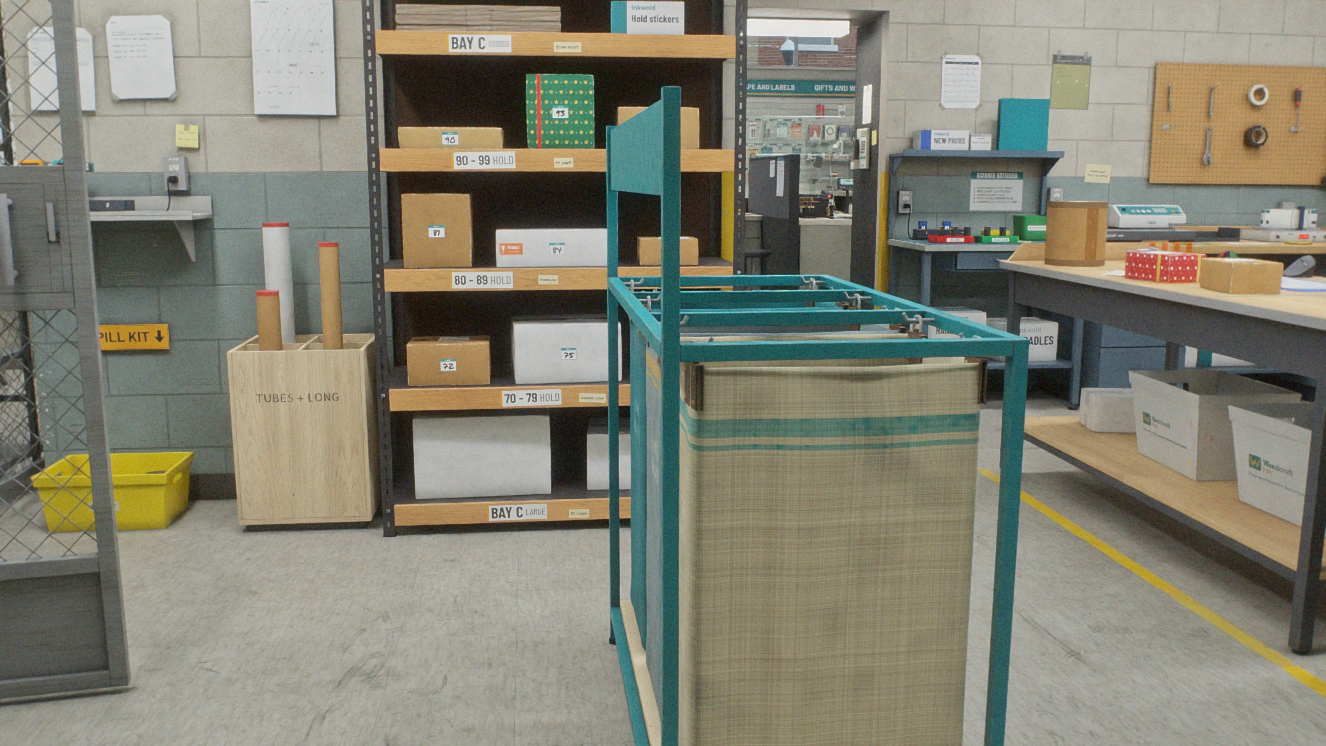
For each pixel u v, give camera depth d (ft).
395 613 9.964
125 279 12.924
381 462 11.961
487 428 12.241
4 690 8.082
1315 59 20.247
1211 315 10.170
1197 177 20.282
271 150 12.878
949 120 19.612
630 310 6.823
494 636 9.471
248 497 12.132
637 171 6.502
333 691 8.426
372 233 11.539
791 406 5.411
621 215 13.417
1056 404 19.339
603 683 8.589
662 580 5.377
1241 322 9.731
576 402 12.067
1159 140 20.071
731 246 13.714
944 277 20.095
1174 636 9.443
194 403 13.265
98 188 12.715
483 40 11.304
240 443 12.021
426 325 13.360
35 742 7.591
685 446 5.752
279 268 12.540
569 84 11.654
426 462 12.194
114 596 8.202
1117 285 11.570
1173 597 10.333
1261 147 20.335
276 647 9.215
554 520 12.265
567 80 11.646
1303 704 8.176
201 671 8.747
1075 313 12.766
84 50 12.378
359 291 13.277
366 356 12.222
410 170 11.439
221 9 12.547
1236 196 20.516
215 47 12.609
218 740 7.661
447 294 13.327
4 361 13.644
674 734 5.518
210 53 12.614
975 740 7.696
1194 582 10.722
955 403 5.506
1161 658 9.006
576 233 11.960
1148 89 19.956
